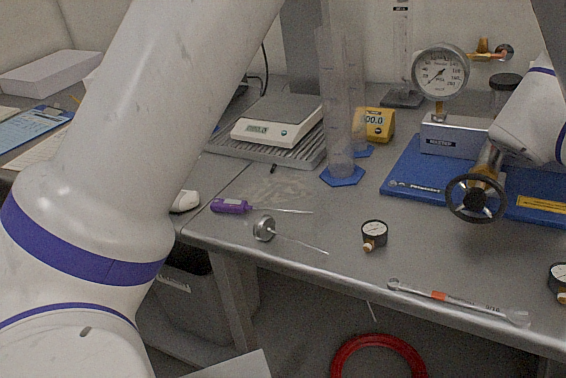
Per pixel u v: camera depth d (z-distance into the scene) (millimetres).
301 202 917
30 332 357
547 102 700
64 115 1471
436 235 785
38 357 329
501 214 737
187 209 938
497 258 723
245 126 1117
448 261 732
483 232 775
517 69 1146
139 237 418
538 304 642
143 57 384
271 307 1626
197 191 1003
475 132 894
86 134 400
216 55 394
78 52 1844
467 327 648
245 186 993
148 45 383
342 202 898
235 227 880
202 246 882
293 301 1634
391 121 1056
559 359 597
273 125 1089
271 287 1705
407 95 1207
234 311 1094
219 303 1397
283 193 951
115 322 403
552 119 685
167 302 1525
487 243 753
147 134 395
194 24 379
